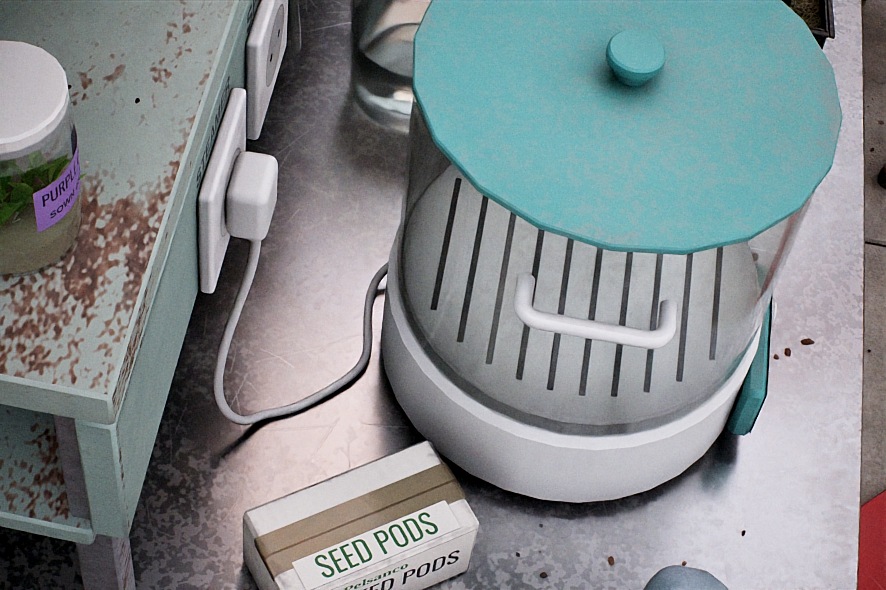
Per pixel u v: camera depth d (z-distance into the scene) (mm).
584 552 1145
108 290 826
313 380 1203
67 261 834
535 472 1127
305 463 1164
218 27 933
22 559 1101
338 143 1329
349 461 1168
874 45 2721
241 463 1159
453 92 988
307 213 1287
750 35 1039
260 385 1196
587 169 964
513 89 993
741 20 1046
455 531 1077
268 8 1015
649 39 998
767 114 1002
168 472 1149
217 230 964
